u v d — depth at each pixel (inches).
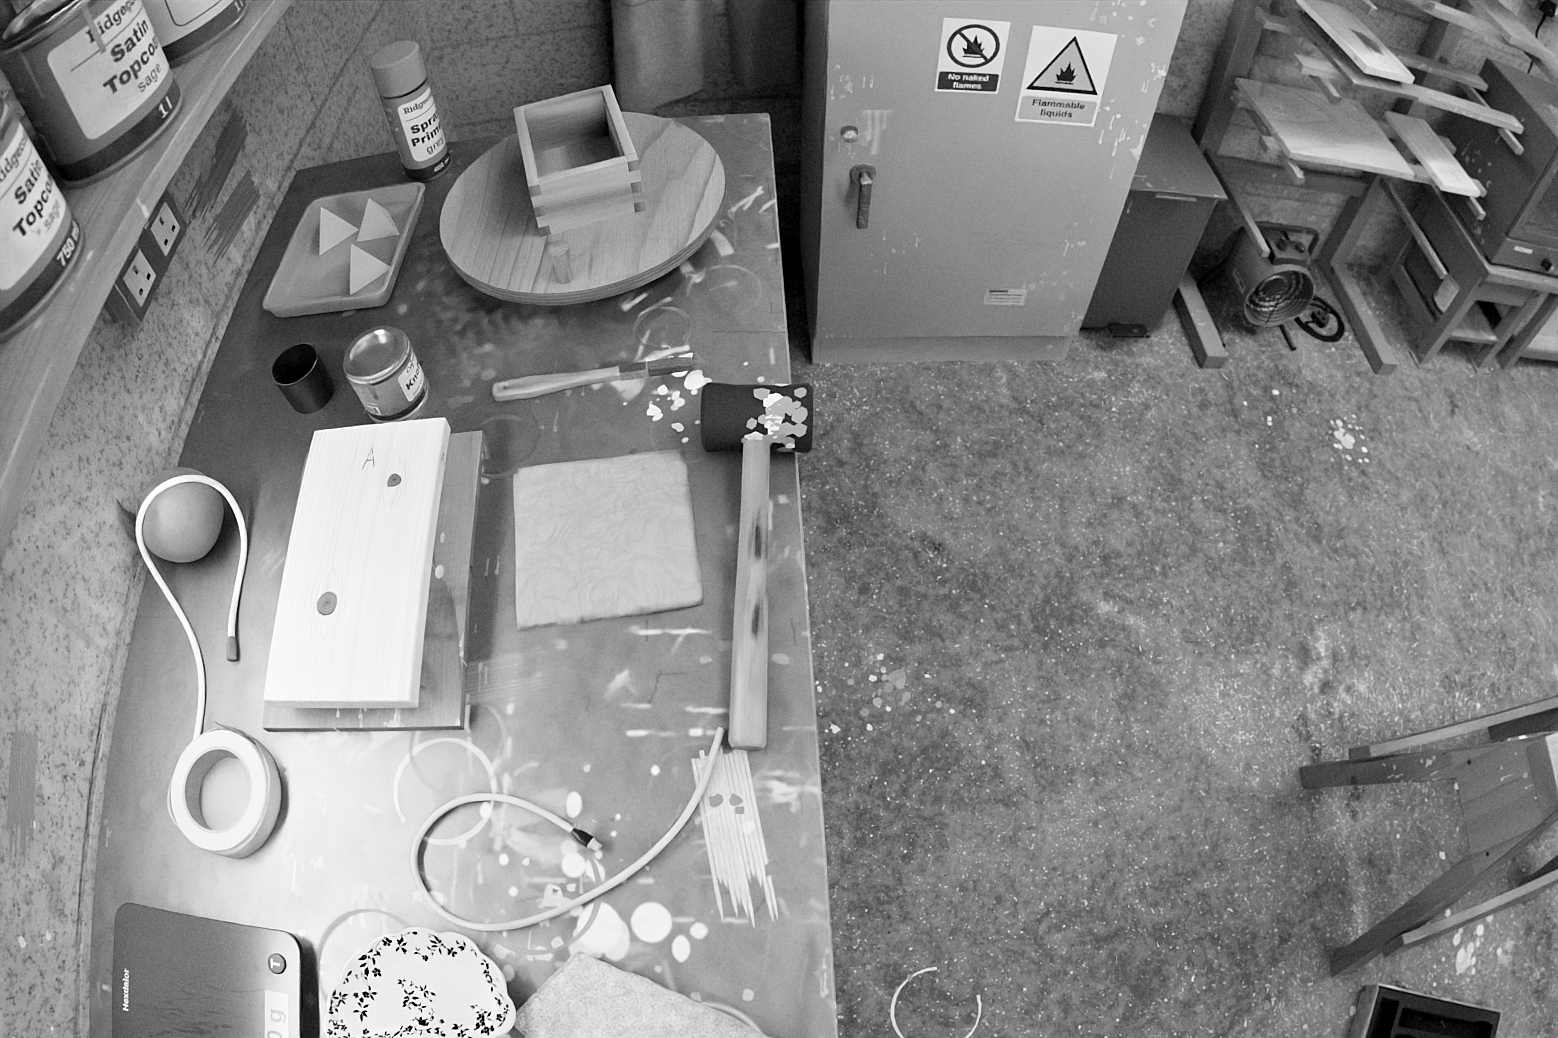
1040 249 67.07
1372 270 89.81
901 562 70.28
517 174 39.53
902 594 68.92
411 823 26.51
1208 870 57.46
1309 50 65.14
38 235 13.99
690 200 38.18
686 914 25.37
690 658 29.54
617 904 25.48
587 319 36.97
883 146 58.13
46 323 14.68
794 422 31.61
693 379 35.23
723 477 33.02
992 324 74.85
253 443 34.05
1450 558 70.06
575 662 29.44
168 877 24.83
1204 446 76.02
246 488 32.92
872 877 58.27
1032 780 61.50
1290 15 56.64
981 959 55.16
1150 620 67.61
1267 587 68.90
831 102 54.73
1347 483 74.21
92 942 23.15
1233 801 59.98
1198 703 64.03
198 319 35.09
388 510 29.89
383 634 27.55
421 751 27.75
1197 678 65.06
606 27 65.26
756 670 28.22
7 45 12.90
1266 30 63.99
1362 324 82.55
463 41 64.49
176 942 23.06
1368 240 86.55
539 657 29.51
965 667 65.92
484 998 23.59
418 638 27.78
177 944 23.03
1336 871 56.51
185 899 24.50
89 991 22.24
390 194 40.70
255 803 25.56
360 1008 23.10
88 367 26.87
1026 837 59.42
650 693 28.93
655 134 40.82
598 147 39.97
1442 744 60.99
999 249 67.08
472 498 32.05
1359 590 68.59
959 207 63.23
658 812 26.96
